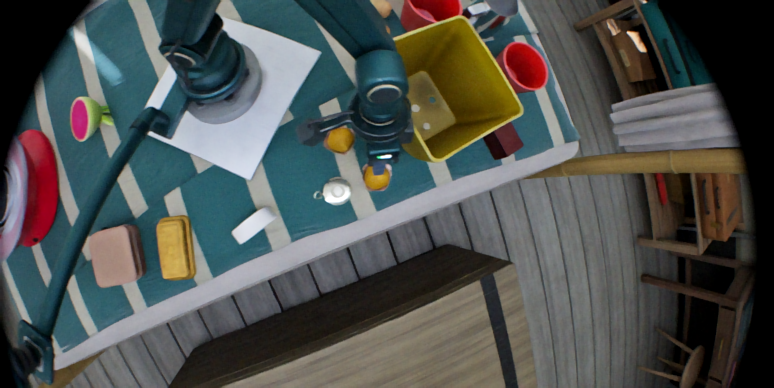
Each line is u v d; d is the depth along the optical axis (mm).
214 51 352
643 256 1536
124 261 475
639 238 1474
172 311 568
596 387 1592
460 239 1260
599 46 1299
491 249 1295
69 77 420
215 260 562
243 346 932
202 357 952
